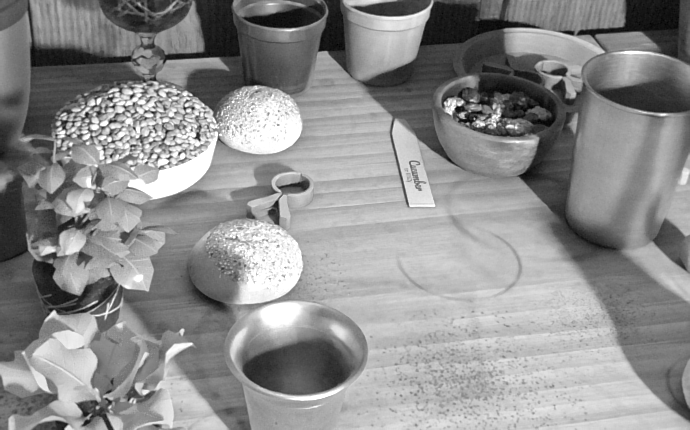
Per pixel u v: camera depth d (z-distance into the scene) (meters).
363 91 0.979
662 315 0.759
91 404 0.593
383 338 0.723
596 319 0.751
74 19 0.994
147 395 0.601
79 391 0.569
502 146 0.838
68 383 0.566
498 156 0.845
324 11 0.944
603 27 1.131
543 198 0.862
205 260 0.732
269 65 0.933
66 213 0.631
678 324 0.752
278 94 0.897
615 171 0.771
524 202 0.856
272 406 0.576
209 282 0.727
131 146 0.802
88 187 0.636
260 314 0.611
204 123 0.832
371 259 0.788
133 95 0.824
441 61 1.032
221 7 1.020
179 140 0.803
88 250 0.647
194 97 0.859
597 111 0.758
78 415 0.576
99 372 0.597
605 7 1.117
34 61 1.020
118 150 0.788
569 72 0.993
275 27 0.985
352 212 0.832
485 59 1.029
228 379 0.684
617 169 0.770
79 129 0.806
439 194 0.858
